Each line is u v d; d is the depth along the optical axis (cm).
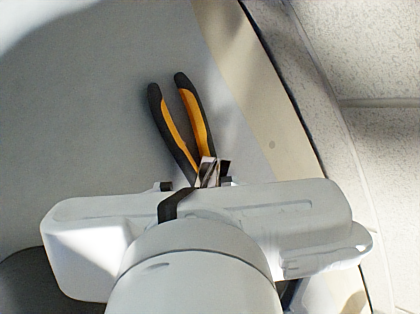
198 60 37.0
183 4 33.8
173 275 11.2
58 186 32.3
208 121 38.3
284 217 18.9
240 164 40.3
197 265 11.8
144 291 10.7
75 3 26.0
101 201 23.4
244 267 12.5
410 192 34.4
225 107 39.0
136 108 34.8
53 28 26.4
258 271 13.0
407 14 22.5
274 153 42.3
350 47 31.2
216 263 12.1
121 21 30.6
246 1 40.2
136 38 32.5
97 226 17.6
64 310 19.9
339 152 42.9
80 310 20.7
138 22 31.9
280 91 42.1
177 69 36.1
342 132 40.2
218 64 38.5
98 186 34.0
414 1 20.8
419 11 21.0
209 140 36.2
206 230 14.4
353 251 16.6
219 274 11.4
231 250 13.3
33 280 23.6
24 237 30.9
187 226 14.7
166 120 34.0
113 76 32.8
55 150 31.6
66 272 18.3
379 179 38.6
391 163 35.2
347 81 34.5
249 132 40.5
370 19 26.7
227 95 39.0
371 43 28.5
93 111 32.8
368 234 18.2
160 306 9.7
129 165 35.2
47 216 20.0
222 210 18.6
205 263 12.0
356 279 51.7
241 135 40.1
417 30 22.5
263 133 41.5
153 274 11.6
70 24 27.3
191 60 36.6
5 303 19.8
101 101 33.0
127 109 34.4
